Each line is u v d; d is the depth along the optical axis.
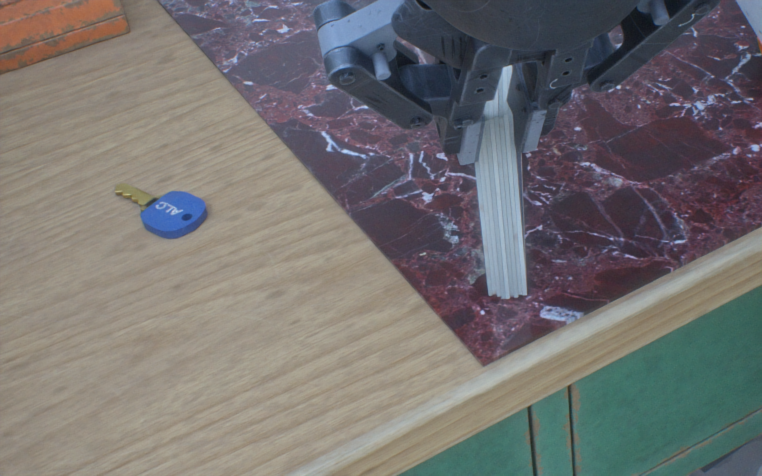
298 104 0.673
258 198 0.617
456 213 0.585
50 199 0.638
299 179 0.625
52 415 0.521
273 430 0.499
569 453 0.605
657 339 0.591
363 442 0.489
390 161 0.623
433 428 0.502
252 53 0.719
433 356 0.518
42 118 0.698
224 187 0.627
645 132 0.614
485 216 0.508
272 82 0.693
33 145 0.678
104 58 0.740
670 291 0.534
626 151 0.604
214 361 0.533
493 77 0.401
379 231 0.582
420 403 0.499
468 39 0.384
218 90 0.698
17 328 0.566
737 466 1.258
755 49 0.656
